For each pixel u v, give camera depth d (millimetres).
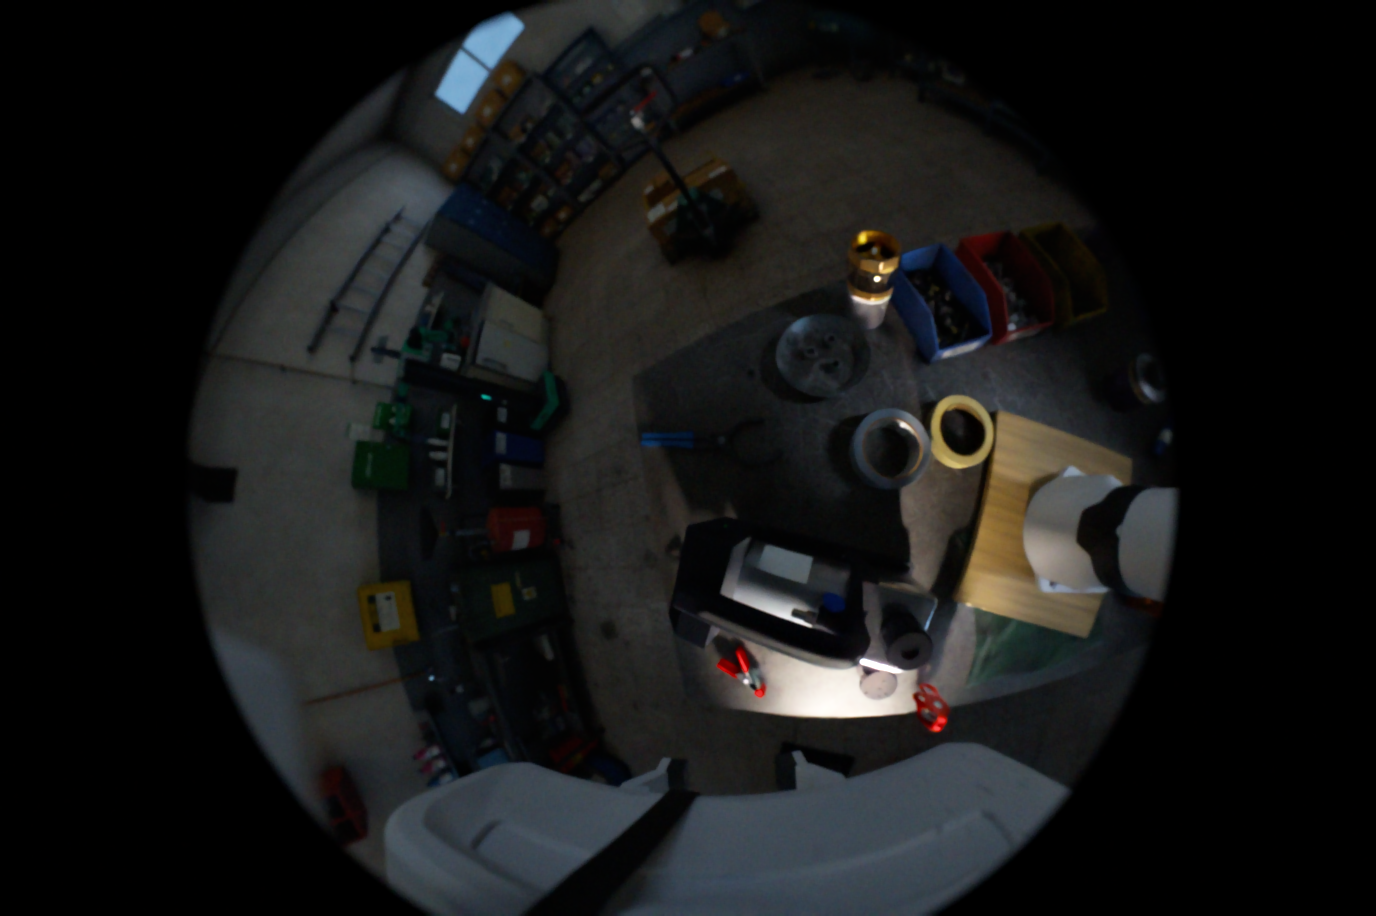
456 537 1714
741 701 381
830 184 921
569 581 2008
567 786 52
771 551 289
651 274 1704
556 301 2584
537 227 2995
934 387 254
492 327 1787
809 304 354
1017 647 148
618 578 1687
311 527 698
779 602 253
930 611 166
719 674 410
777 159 1099
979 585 197
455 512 1755
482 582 1447
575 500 1981
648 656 1523
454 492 1780
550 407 1949
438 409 1724
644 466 526
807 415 361
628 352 1755
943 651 219
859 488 316
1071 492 104
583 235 2527
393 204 933
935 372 251
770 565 273
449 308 1627
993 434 192
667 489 493
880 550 294
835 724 868
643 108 1440
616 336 1849
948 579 233
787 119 991
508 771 51
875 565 267
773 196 1147
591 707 1875
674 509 482
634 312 1762
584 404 1994
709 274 1413
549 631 1752
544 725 1742
